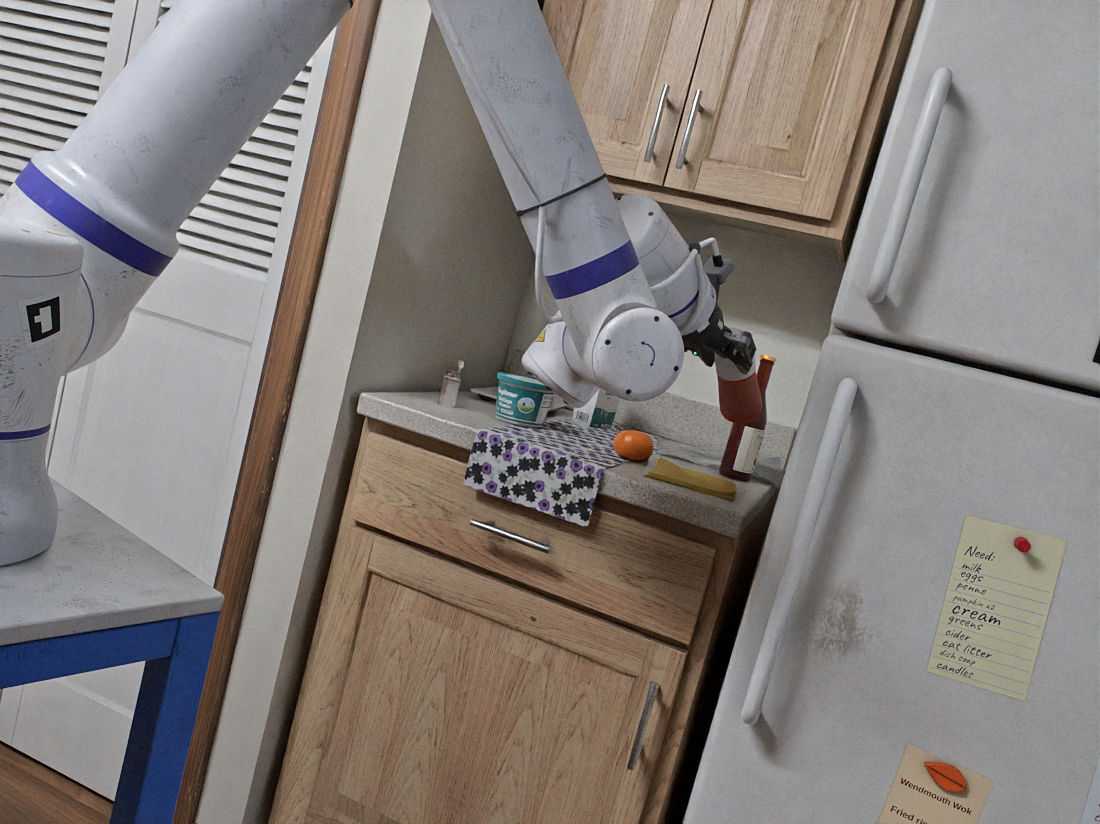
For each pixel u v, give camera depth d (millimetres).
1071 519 1025
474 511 1410
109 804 1686
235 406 1569
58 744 1716
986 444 1052
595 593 1345
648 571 1317
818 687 1123
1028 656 1043
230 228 1577
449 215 1614
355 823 1503
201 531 1599
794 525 1128
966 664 1065
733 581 1417
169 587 795
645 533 1317
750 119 1541
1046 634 1036
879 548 1095
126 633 741
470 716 1422
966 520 1061
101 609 721
